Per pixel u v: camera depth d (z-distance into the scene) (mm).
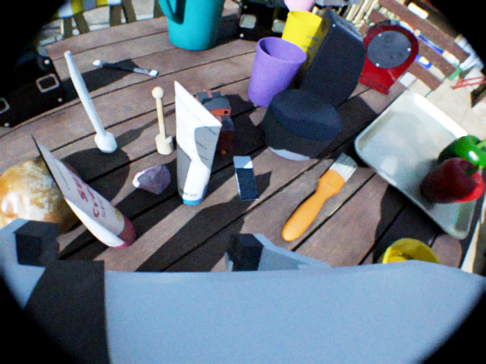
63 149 278
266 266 90
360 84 519
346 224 313
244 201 297
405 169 398
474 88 2615
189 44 429
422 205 334
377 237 313
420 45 771
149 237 249
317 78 386
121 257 232
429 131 486
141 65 391
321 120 325
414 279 61
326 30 321
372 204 341
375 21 851
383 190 361
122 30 439
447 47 704
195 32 406
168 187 285
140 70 374
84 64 365
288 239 268
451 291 55
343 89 400
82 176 267
